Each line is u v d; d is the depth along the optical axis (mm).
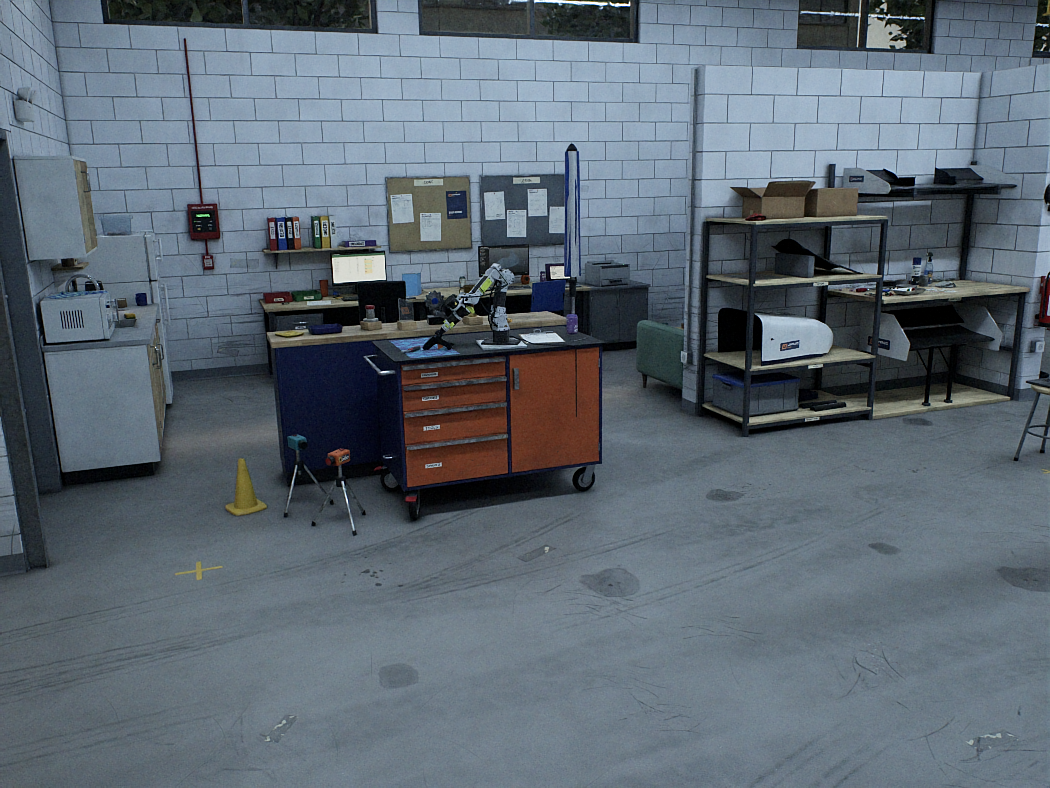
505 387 4887
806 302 7049
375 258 8617
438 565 4320
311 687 3301
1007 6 10883
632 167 9613
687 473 5575
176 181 8068
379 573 4245
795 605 3852
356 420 5530
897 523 4723
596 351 5034
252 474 5719
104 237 6975
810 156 6759
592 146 9398
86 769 2862
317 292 8629
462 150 8929
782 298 6960
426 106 8701
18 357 5217
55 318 5365
